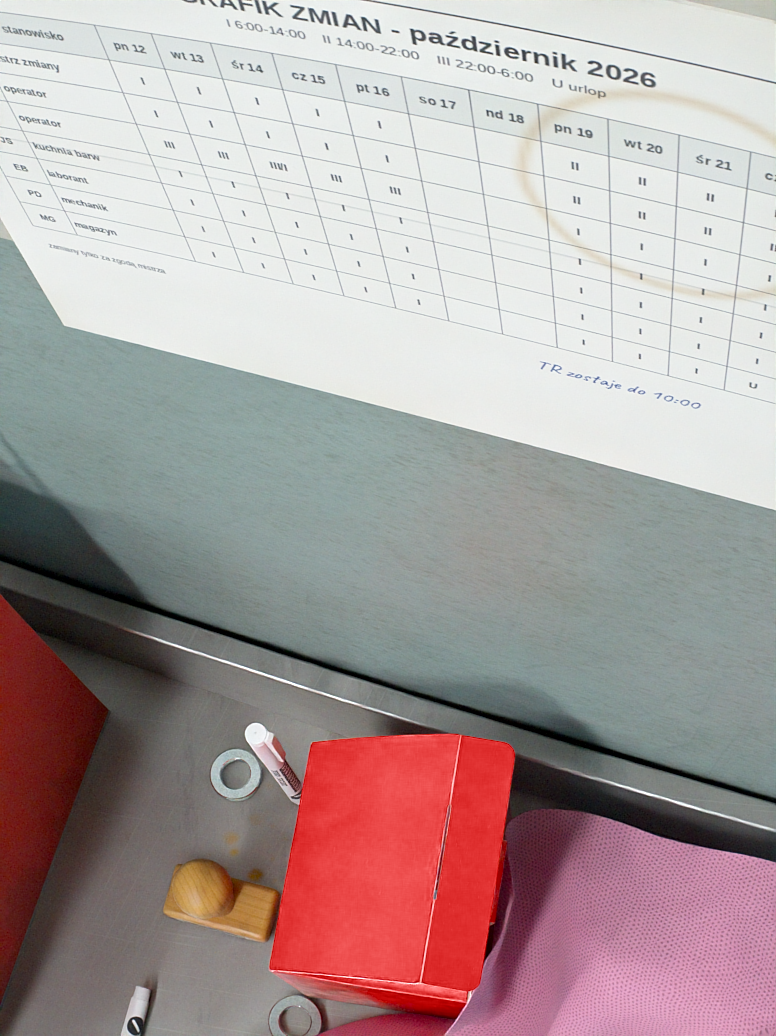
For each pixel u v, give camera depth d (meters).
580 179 0.340
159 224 0.426
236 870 0.837
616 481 0.482
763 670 0.592
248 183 0.390
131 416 0.575
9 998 0.816
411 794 0.684
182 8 0.329
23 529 0.776
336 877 0.692
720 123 0.305
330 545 0.631
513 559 0.574
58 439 0.628
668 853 0.748
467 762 0.678
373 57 0.324
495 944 0.725
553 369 0.427
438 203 0.369
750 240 0.338
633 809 0.792
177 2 0.328
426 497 0.548
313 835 0.714
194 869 0.768
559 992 0.753
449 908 0.654
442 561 0.603
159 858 0.843
